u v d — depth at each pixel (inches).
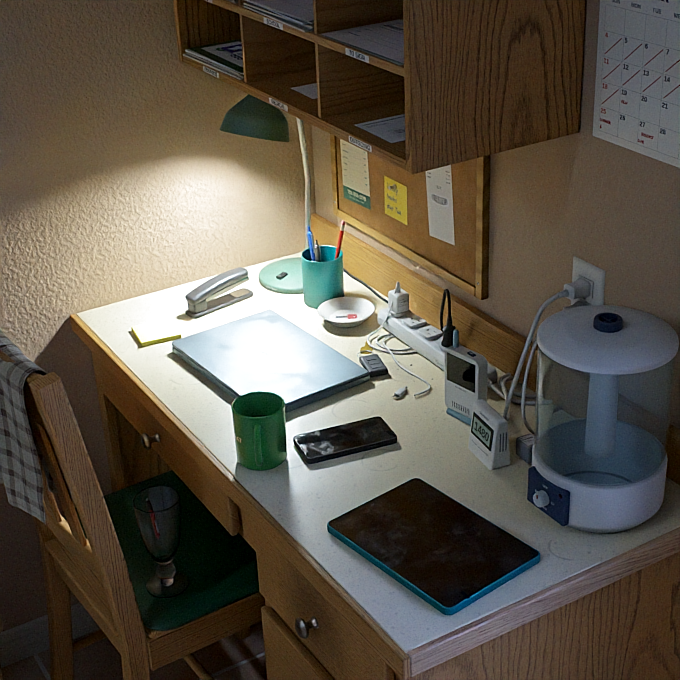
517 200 78.76
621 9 65.90
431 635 61.03
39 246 91.57
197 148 95.32
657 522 68.51
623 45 66.50
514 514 69.71
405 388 82.43
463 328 87.08
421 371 84.82
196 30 88.75
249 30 80.14
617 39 66.78
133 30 89.02
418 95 64.69
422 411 80.10
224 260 100.46
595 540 67.29
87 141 90.41
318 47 72.06
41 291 93.04
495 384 82.83
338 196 98.22
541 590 63.73
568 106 70.43
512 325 83.02
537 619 65.91
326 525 69.48
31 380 70.44
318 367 84.30
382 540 67.28
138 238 95.61
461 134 67.16
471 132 67.47
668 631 73.03
